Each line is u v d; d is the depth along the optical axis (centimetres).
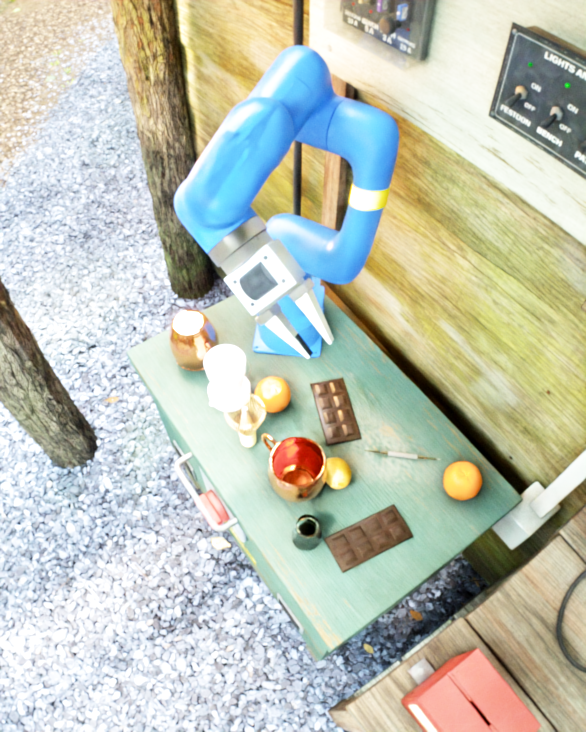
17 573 145.8
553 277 70.7
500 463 103.6
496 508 89.0
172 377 105.0
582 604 61.3
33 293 202.9
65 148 255.6
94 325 193.8
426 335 105.5
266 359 106.6
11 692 129.3
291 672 131.7
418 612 138.2
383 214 97.1
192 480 156.3
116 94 282.2
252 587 143.8
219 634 137.9
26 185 240.0
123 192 233.5
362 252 81.6
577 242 64.9
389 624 138.3
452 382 105.3
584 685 56.2
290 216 86.7
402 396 101.3
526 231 71.0
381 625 136.8
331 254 82.6
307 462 92.9
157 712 127.1
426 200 84.5
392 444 96.1
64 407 142.8
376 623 137.8
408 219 92.2
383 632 135.9
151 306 197.1
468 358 97.9
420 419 98.6
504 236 74.7
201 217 59.5
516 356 85.4
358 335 109.1
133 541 150.7
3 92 292.9
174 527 153.3
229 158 57.7
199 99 133.7
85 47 319.4
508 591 62.8
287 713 125.8
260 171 59.0
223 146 57.8
